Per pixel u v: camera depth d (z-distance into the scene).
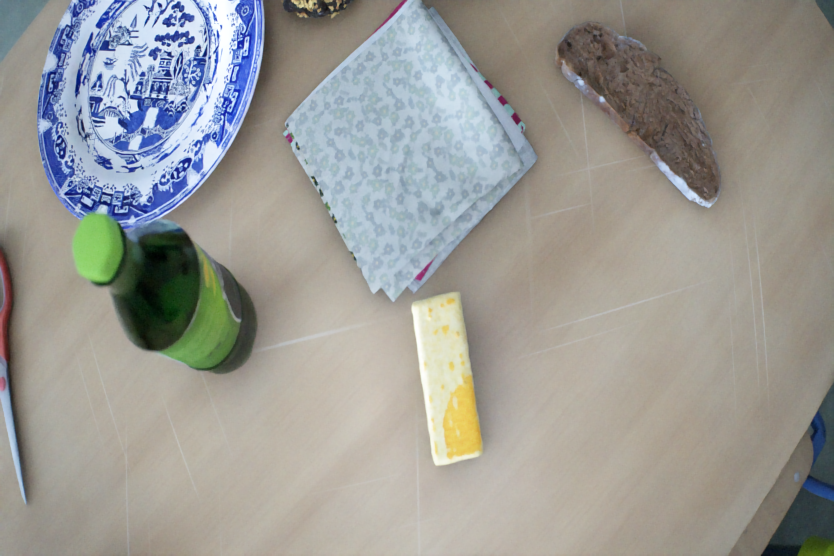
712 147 0.509
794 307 0.481
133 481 0.471
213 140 0.498
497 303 0.490
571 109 0.517
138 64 0.530
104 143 0.517
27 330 0.496
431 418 0.422
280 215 0.507
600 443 0.468
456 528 0.460
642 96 0.503
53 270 0.505
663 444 0.466
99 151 0.515
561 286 0.491
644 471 0.462
